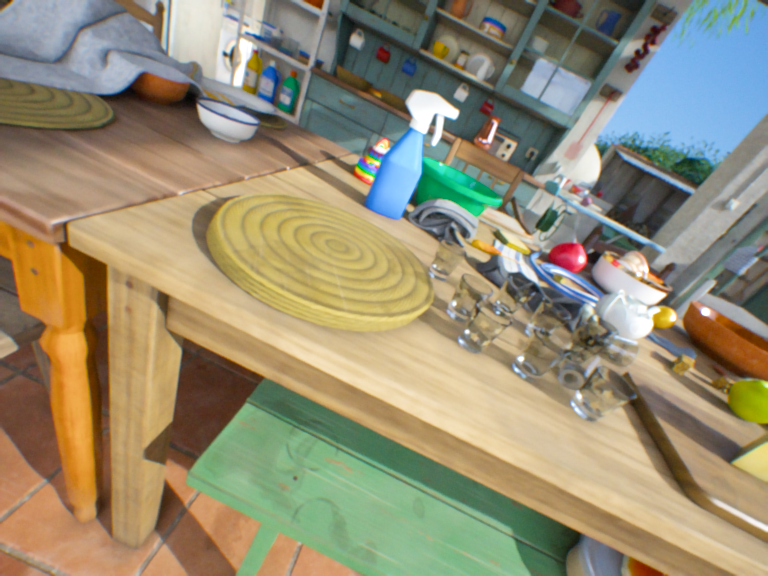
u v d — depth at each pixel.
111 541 0.692
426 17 2.144
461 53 2.460
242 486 0.465
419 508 0.544
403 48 2.483
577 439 0.364
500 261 0.674
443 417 0.321
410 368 0.344
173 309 0.385
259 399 0.584
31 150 0.378
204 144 0.617
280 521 0.453
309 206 0.520
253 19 4.842
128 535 0.667
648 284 0.903
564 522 0.409
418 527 0.519
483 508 0.593
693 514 0.343
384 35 2.325
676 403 0.507
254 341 0.381
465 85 2.378
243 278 0.332
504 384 0.391
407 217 0.778
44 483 0.722
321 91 2.356
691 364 0.667
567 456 0.335
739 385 0.615
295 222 0.454
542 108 2.259
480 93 2.546
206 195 0.462
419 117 0.620
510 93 2.259
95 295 0.416
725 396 0.684
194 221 0.398
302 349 0.320
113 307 0.377
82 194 0.352
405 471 0.588
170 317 0.392
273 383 0.622
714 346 0.842
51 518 0.683
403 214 0.784
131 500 0.592
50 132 0.426
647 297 0.923
